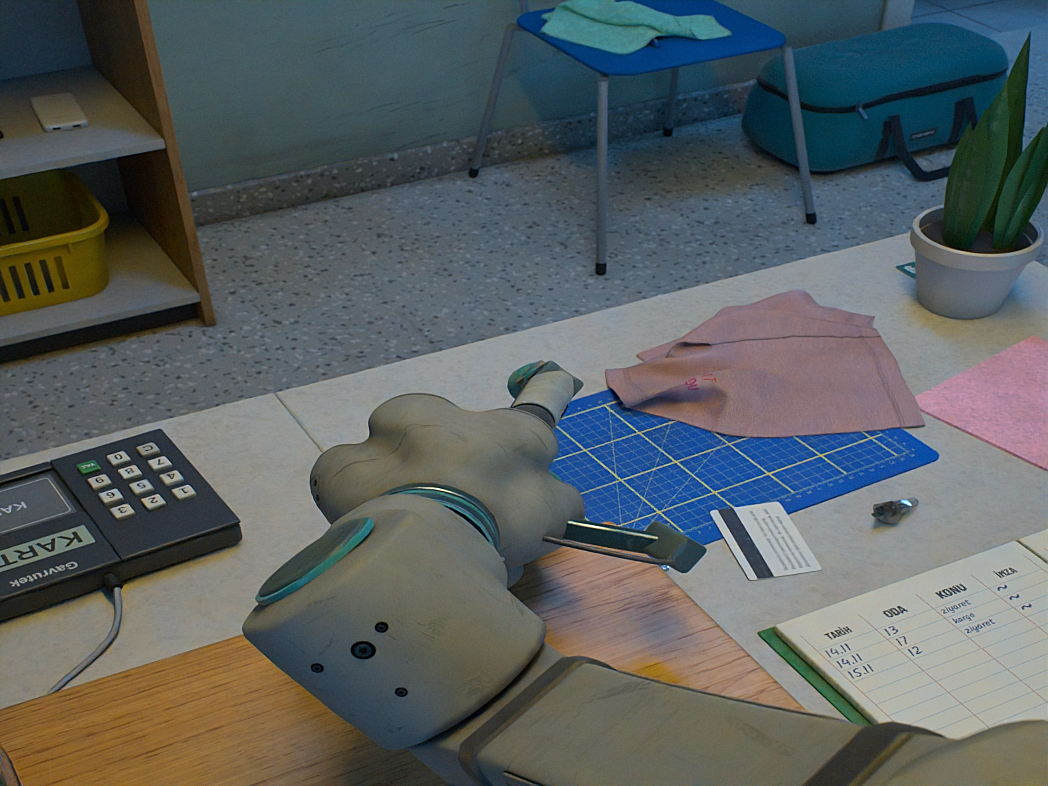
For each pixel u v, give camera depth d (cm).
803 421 122.0
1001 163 124.2
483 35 294.2
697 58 260.2
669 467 117.5
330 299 269.9
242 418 123.8
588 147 323.3
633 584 73.4
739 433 120.8
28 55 253.8
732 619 103.3
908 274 143.1
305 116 288.7
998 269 129.7
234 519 108.3
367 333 260.1
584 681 47.7
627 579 73.8
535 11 280.3
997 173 125.1
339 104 290.3
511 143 314.3
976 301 133.9
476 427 65.3
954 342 133.0
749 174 311.7
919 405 124.3
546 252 284.1
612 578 73.8
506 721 48.3
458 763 49.8
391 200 302.7
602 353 131.8
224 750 64.6
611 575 74.0
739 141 325.4
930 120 310.0
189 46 268.0
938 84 304.9
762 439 120.5
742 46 264.8
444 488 62.0
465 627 50.9
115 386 246.7
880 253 146.7
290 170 295.7
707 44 265.7
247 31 271.1
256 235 290.5
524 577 73.9
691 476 116.5
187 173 285.7
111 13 231.5
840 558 108.6
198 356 254.2
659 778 37.9
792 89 275.0
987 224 134.4
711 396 123.1
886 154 311.1
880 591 104.0
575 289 272.4
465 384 127.9
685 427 122.0
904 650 99.1
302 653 50.4
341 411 124.6
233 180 291.4
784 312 132.2
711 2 283.8
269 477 117.1
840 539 110.4
